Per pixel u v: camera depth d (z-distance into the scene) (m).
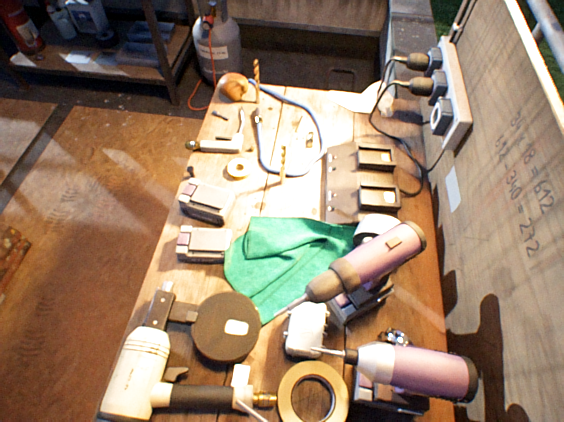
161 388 0.602
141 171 1.995
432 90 0.818
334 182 0.879
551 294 0.432
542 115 0.493
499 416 0.502
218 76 2.295
